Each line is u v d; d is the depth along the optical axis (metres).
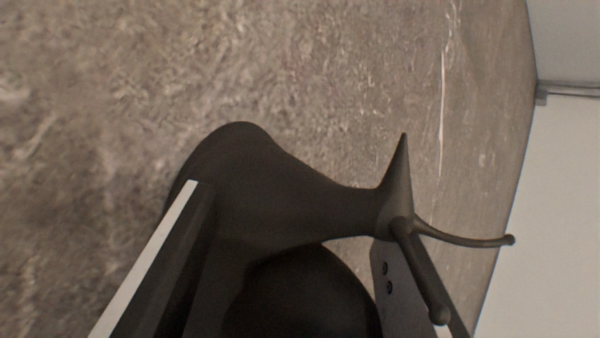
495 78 0.419
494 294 0.536
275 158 0.116
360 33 0.194
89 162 0.095
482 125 0.387
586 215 0.531
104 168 0.098
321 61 0.171
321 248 0.100
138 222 0.107
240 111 0.137
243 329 0.095
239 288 0.103
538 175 0.626
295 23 0.156
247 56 0.138
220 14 0.127
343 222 0.083
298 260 0.094
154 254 0.059
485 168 0.416
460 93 0.321
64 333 0.089
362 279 0.216
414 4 0.240
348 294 0.082
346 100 0.188
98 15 0.094
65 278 0.089
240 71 0.136
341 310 0.078
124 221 0.103
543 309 0.483
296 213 0.089
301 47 0.160
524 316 0.491
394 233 0.075
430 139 0.275
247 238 0.094
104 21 0.096
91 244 0.095
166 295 0.052
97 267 0.096
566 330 0.452
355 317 0.077
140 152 0.107
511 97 0.503
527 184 0.629
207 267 0.104
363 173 0.205
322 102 0.174
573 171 0.589
